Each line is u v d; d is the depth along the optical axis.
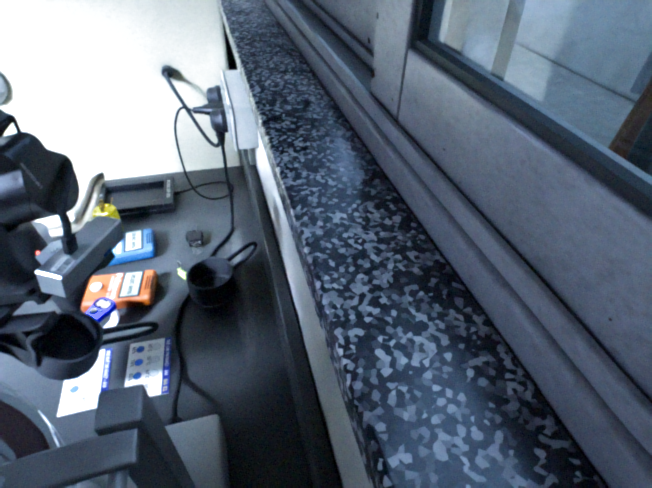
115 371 0.532
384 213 0.204
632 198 0.106
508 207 0.151
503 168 0.150
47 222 0.729
